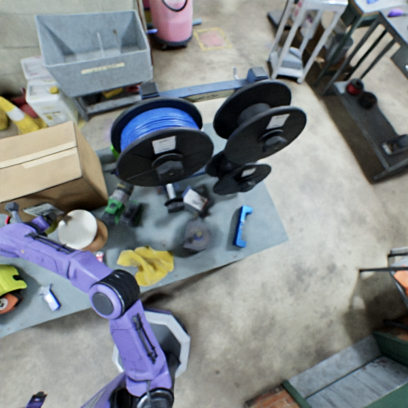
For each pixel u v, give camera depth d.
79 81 1.557
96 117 2.021
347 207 1.992
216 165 0.805
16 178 0.603
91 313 1.484
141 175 0.515
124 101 1.979
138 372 0.438
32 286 0.756
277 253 1.779
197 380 1.418
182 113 0.468
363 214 1.988
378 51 2.911
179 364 1.218
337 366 1.528
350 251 1.851
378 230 1.952
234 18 2.795
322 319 1.639
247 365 1.482
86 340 1.422
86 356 1.390
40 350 1.371
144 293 1.576
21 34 1.633
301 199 1.961
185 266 0.848
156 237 0.871
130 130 0.435
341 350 1.574
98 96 1.922
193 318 1.556
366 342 1.606
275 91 0.506
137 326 0.433
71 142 0.660
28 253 0.472
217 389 1.411
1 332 0.700
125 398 0.474
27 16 1.557
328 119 2.336
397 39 1.607
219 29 2.671
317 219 1.915
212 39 2.586
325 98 2.448
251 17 2.847
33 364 1.344
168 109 0.448
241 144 0.537
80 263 0.437
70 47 1.747
